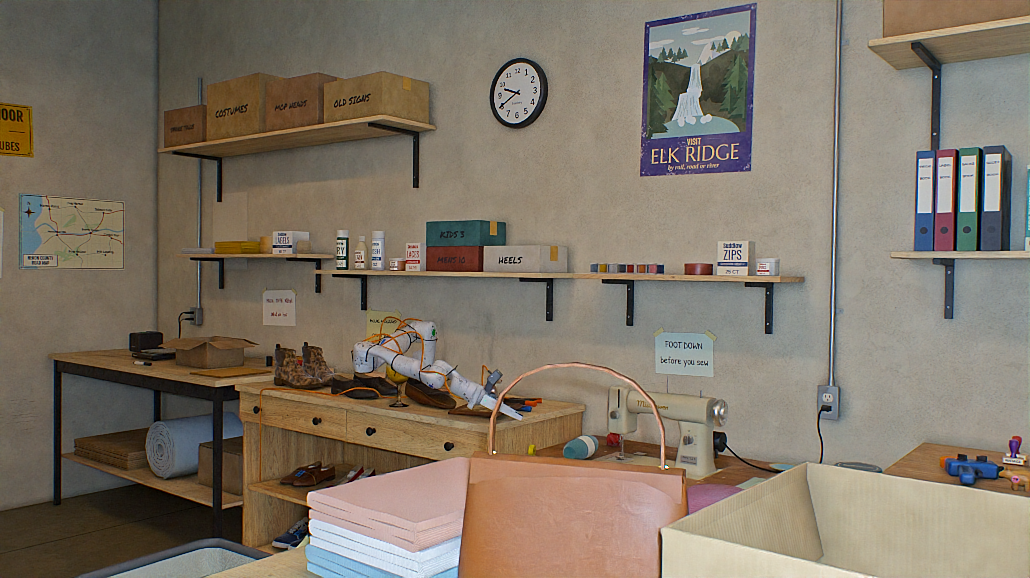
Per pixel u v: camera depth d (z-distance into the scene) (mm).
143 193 5372
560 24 3455
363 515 1131
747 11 2954
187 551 2029
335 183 4345
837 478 1060
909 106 2630
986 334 2504
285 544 3849
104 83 5156
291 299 4580
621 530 994
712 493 1112
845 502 1053
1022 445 2449
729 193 3004
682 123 3114
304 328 4514
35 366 4875
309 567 1213
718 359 3036
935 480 2122
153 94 5410
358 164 4233
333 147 4352
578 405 3361
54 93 4923
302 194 4515
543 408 3276
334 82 3872
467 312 3786
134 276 5337
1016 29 2200
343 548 1165
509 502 1042
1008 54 2448
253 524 3886
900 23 2348
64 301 4997
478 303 3745
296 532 3899
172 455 4286
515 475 1052
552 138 3485
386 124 3769
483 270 3453
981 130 2507
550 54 3488
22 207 4796
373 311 4172
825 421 2800
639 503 996
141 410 5395
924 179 2377
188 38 5199
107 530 4424
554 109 3478
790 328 2871
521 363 3597
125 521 4584
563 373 3461
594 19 3352
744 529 924
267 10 4694
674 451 3071
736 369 2993
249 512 3867
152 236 5427
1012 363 2463
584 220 3390
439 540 1087
